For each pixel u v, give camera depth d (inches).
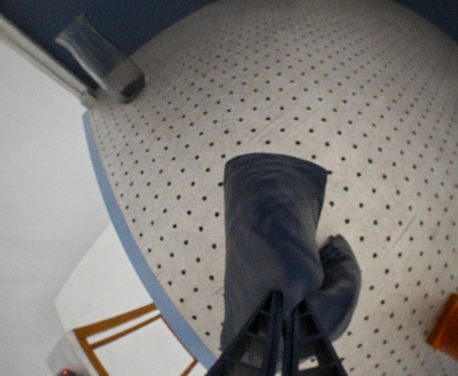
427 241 5.44
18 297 33.07
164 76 11.54
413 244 5.67
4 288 25.43
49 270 41.42
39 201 26.44
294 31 9.76
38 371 22.48
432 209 5.61
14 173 17.99
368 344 5.25
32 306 41.41
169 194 9.01
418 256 5.47
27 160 19.30
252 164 6.47
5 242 21.86
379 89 7.39
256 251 3.20
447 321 3.54
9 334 21.59
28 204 24.19
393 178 6.50
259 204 3.97
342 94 7.89
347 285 2.91
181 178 9.02
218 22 12.17
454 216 5.04
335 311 2.37
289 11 10.63
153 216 8.99
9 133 13.42
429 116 6.24
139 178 9.77
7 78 7.93
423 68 6.64
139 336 40.96
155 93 11.24
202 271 7.80
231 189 6.03
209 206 8.35
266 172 5.43
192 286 7.76
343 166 7.23
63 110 19.81
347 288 2.80
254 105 8.93
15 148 15.88
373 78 7.59
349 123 7.75
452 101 5.66
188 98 10.29
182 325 7.58
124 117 11.58
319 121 7.91
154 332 40.25
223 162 8.64
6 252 23.03
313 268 2.33
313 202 5.48
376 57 7.78
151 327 40.75
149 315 41.61
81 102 12.75
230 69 10.00
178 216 8.63
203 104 9.78
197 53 11.33
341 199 7.00
